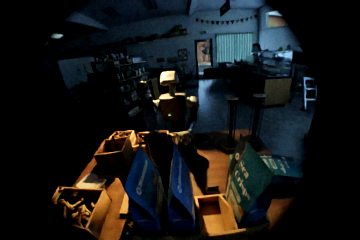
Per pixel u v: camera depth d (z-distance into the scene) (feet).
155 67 24.968
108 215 2.167
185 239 1.305
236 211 1.445
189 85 21.329
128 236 1.820
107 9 15.690
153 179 1.538
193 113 4.814
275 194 2.086
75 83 19.371
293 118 8.341
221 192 2.356
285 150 5.903
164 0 16.048
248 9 19.697
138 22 21.599
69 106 12.338
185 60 24.143
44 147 9.090
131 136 3.889
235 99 2.791
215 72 18.776
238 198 1.382
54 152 8.330
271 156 2.568
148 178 1.448
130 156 1.938
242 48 22.640
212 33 21.948
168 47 23.326
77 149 8.414
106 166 1.749
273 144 6.453
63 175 6.239
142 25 21.810
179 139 3.179
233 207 1.559
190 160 3.230
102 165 1.737
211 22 21.035
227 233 1.265
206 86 19.283
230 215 1.462
